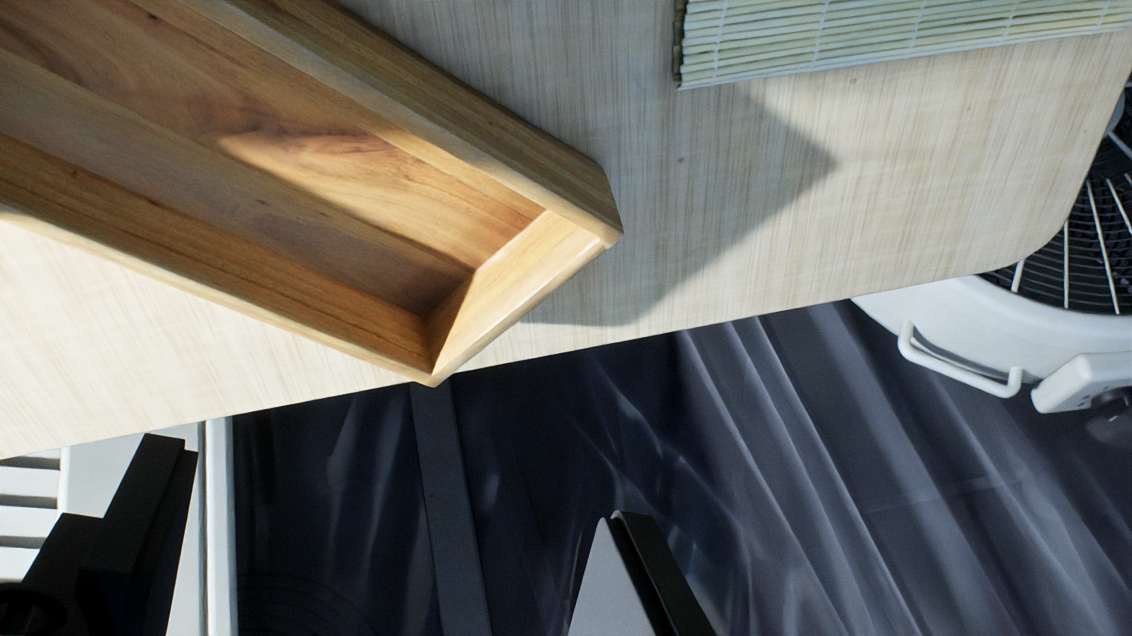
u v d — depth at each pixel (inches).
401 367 25.26
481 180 23.69
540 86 22.64
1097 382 43.40
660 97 23.49
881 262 29.29
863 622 108.78
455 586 49.75
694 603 5.67
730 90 23.72
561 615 77.39
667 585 5.79
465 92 21.77
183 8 19.27
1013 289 42.62
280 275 23.82
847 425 96.03
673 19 22.02
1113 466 68.98
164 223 22.18
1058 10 23.31
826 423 95.09
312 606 78.22
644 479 96.25
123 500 5.25
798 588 111.07
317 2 19.57
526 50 21.89
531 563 79.68
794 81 23.88
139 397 27.56
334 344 24.19
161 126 21.03
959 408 97.59
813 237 27.97
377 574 79.42
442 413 55.07
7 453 28.21
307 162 22.37
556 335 28.94
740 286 28.89
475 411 83.67
